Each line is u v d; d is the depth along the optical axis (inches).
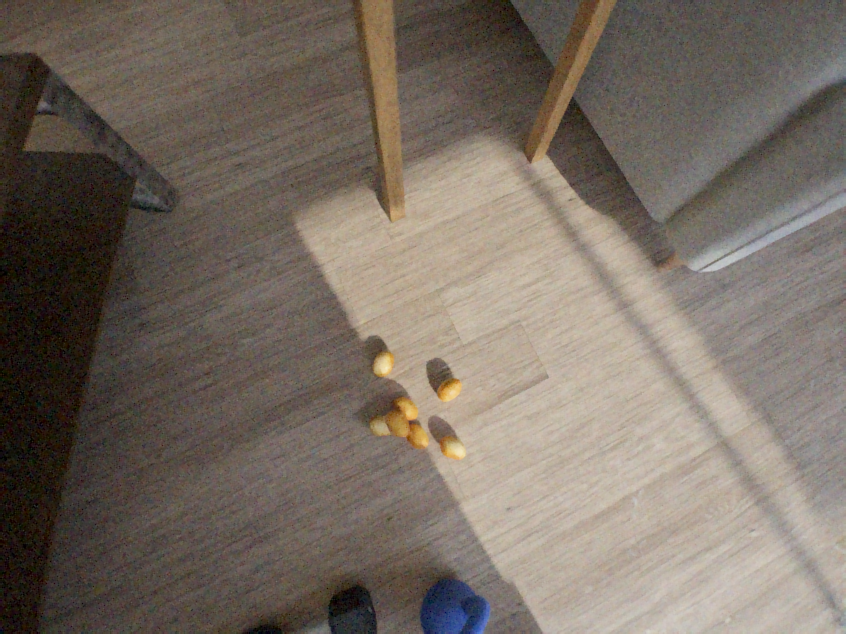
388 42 22.89
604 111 36.88
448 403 38.86
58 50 46.77
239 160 44.08
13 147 25.23
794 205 25.30
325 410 38.37
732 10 23.69
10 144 25.01
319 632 32.11
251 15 48.62
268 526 35.93
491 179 44.44
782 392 40.05
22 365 32.22
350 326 40.27
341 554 35.60
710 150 28.95
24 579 28.74
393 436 38.02
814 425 39.39
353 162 44.42
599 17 28.65
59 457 30.74
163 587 34.57
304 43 47.88
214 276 41.02
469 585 35.34
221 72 46.62
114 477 36.45
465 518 36.58
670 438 38.71
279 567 35.21
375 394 38.85
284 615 34.38
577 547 36.29
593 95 37.29
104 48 46.97
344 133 45.22
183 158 43.95
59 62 46.38
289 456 37.33
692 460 38.30
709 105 27.55
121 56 46.77
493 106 46.62
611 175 45.03
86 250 34.57
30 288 33.67
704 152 29.45
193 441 37.37
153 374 38.63
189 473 36.73
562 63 33.25
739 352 40.85
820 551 36.75
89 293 33.73
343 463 37.34
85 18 47.93
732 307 41.93
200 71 46.57
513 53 48.44
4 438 30.92
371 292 41.12
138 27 47.78
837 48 19.87
